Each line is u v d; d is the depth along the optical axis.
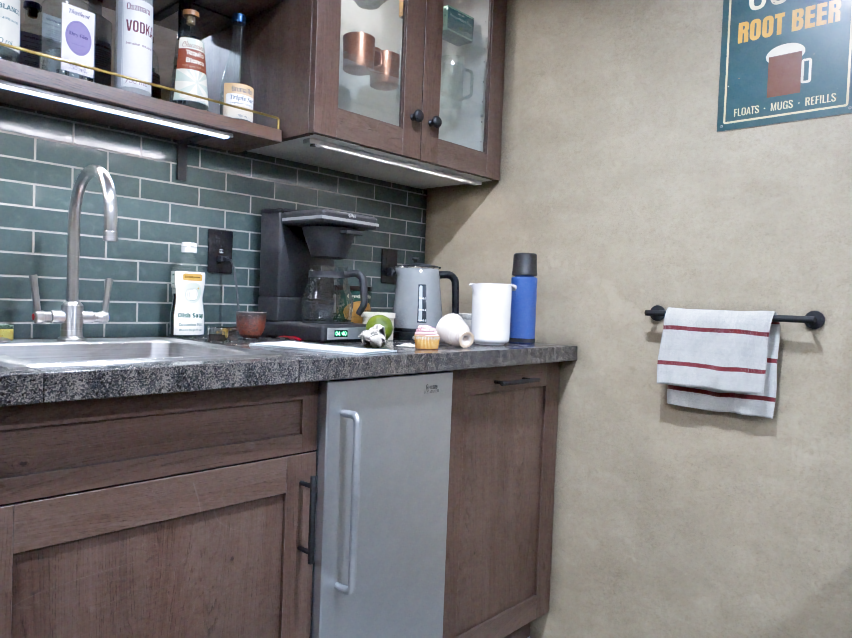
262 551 1.241
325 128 1.599
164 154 1.639
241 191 1.800
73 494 0.984
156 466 1.075
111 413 1.018
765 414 1.557
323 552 1.307
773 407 1.546
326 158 1.870
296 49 1.618
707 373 1.610
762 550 1.589
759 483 1.594
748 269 1.612
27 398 0.883
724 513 1.649
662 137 1.759
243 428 1.198
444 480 1.565
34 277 1.336
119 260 1.572
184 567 1.127
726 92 1.646
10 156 1.397
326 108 1.598
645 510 1.789
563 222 1.963
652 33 1.778
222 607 1.185
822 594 1.503
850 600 1.466
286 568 1.273
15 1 1.270
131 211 1.587
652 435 1.776
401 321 1.915
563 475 1.962
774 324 1.544
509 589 1.843
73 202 1.373
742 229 1.622
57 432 0.970
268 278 1.782
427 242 2.337
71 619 0.998
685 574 1.715
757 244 1.598
